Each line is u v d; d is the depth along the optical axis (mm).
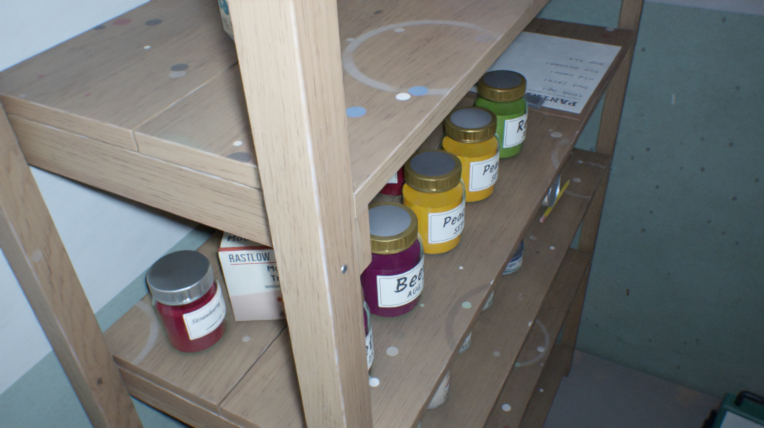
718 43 1394
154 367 710
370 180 413
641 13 1346
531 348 1470
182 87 524
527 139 1037
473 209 902
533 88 1161
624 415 1896
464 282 790
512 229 864
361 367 480
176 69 552
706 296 1753
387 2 651
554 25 1388
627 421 1880
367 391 504
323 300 407
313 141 339
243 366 705
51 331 668
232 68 548
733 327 1766
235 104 497
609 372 2018
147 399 750
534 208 897
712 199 1594
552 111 1096
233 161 436
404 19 614
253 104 340
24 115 533
